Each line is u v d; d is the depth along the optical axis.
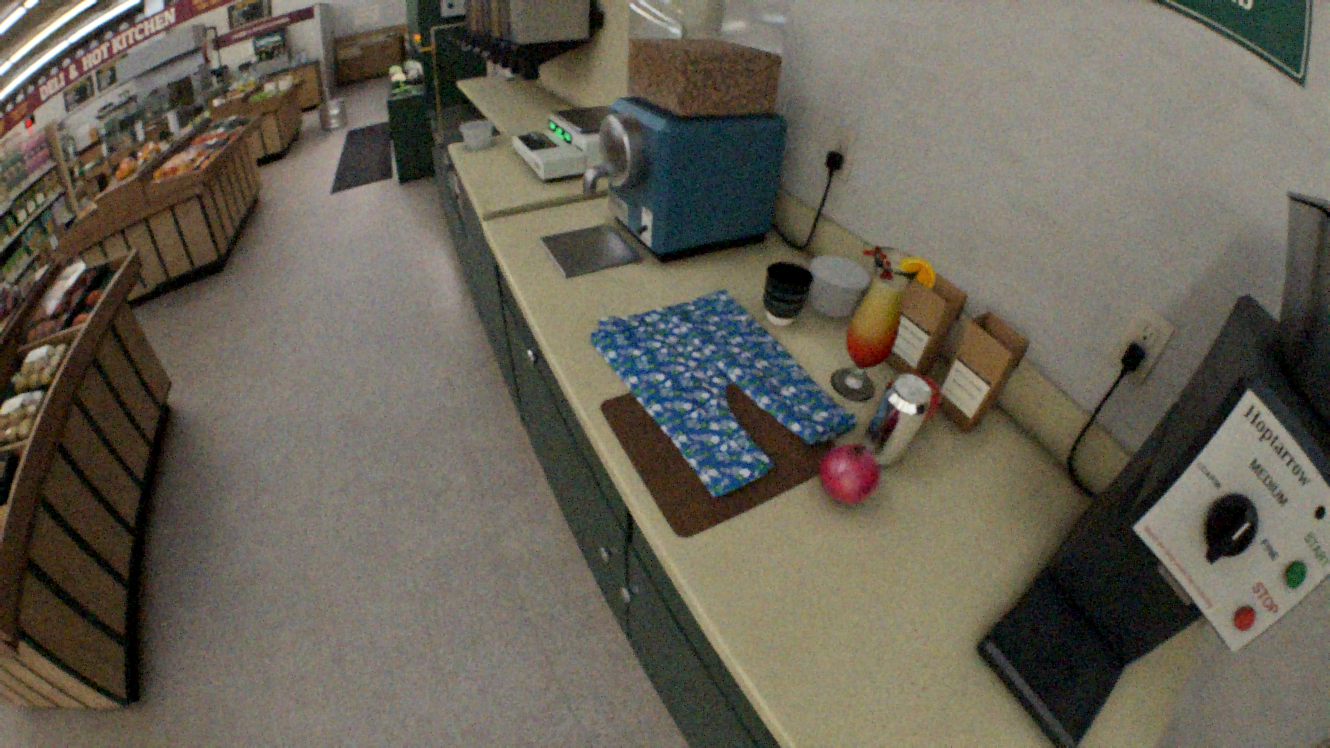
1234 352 0.231
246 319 2.236
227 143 2.582
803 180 1.090
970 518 0.590
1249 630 0.152
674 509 0.596
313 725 0.901
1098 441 0.589
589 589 1.378
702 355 0.817
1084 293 0.587
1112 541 0.392
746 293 0.971
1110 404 0.578
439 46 3.166
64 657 0.413
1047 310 0.656
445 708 1.043
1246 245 0.319
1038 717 0.352
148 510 1.246
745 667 0.449
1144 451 0.424
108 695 0.528
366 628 1.175
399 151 3.523
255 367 1.954
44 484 0.574
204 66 6.424
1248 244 0.316
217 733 0.756
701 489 0.620
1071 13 0.439
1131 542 0.368
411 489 1.579
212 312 2.271
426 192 3.540
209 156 2.355
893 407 0.597
